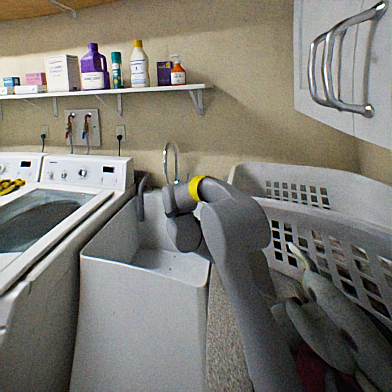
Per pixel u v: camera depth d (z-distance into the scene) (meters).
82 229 0.957
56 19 1.603
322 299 0.513
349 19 0.306
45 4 1.441
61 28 1.595
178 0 1.292
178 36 1.309
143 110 1.427
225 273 0.270
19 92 1.429
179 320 0.765
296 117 1.134
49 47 1.646
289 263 0.790
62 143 1.678
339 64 0.382
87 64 1.255
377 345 0.490
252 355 0.265
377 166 0.970
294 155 1.151
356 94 0.334
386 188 0.846
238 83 1.214
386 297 0.675
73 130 1.610
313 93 0.386
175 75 1.084
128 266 0.817
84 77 1.268
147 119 1.422
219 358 0.596
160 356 0.798
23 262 0.814
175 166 1.305
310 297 0.529
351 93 0.347
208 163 1.307
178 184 0.496
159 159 1.415
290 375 0.260
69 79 1.325
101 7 1.471
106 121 1.530
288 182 0.983
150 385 0.815
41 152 1.756
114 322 0.854
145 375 0.820
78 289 0.954
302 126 1.129
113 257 1.097
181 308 0.759
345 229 0.659
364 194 0.888
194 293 0.737
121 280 0.832
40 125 1.738
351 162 1.080
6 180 1.482
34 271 0.804
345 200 0.915
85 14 1.518
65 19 1.577
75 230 0.954
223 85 1.242
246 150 1.229
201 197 0.367
